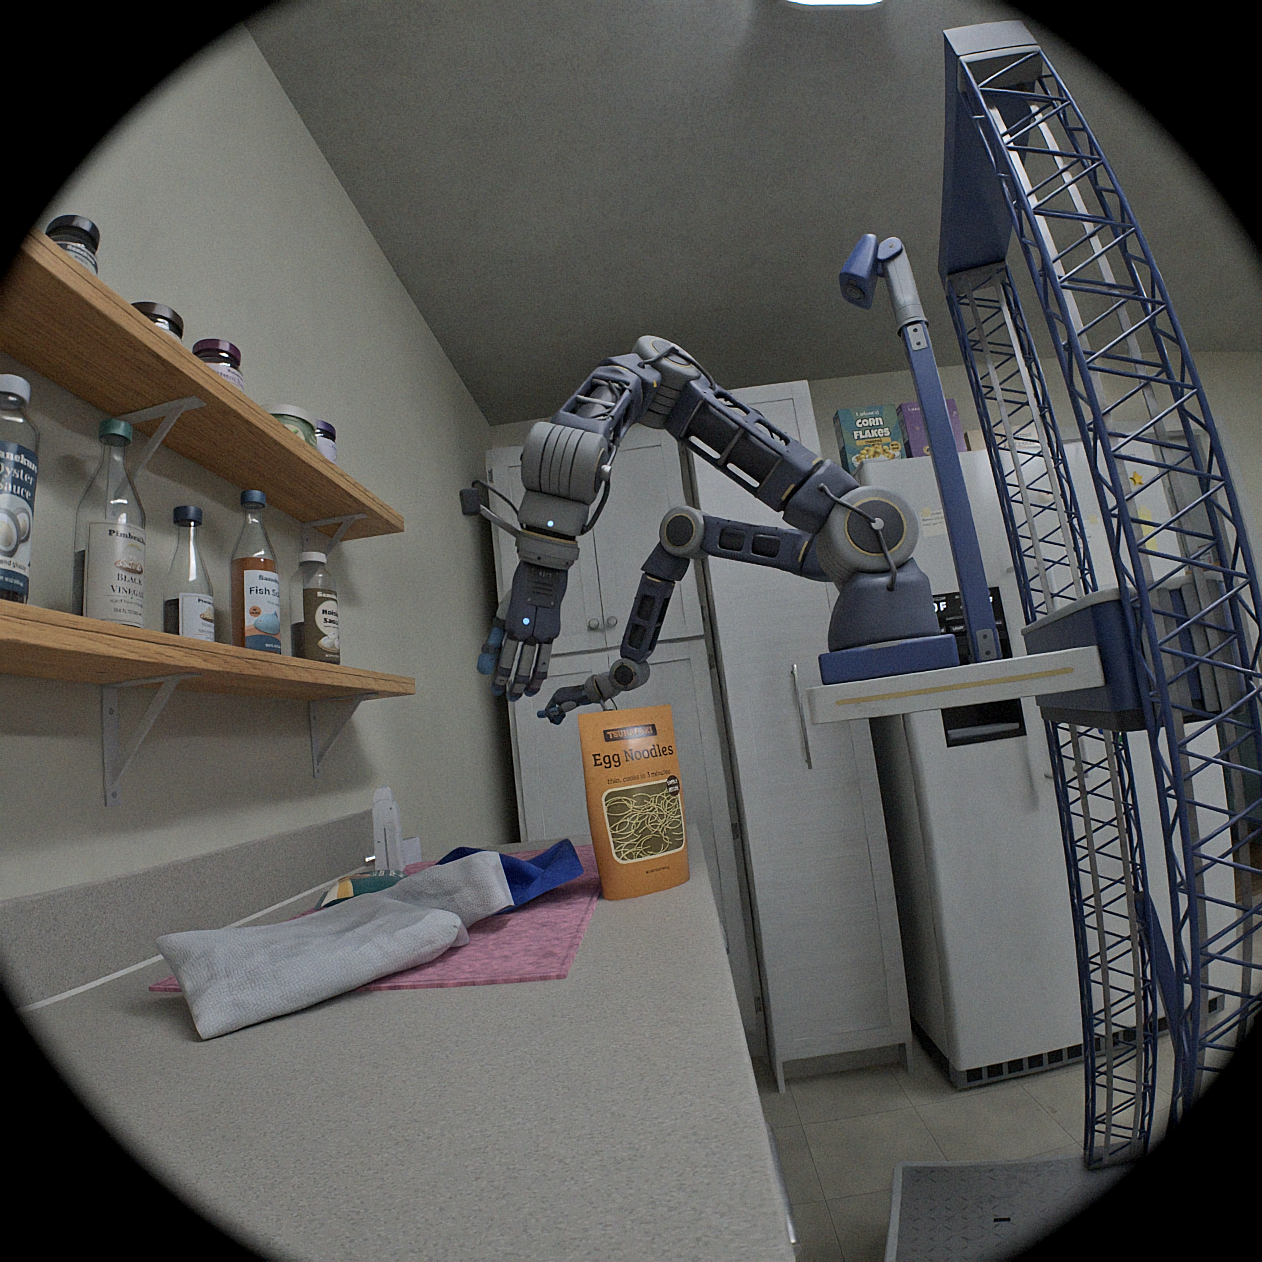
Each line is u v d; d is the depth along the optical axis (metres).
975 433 1.998
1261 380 2.517
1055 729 1.041
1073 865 1.010
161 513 0.754
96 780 0.606
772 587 1.902
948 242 1.081
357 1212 0.234
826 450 2.578
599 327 2.101
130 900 0.601
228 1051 0.398
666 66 1.196
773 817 1.808
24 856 0.499
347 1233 0.218
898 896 1.911
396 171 1.369
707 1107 0.301
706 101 1.292
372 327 1.511
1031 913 1.559
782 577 1.904
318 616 0.941
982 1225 0.875
